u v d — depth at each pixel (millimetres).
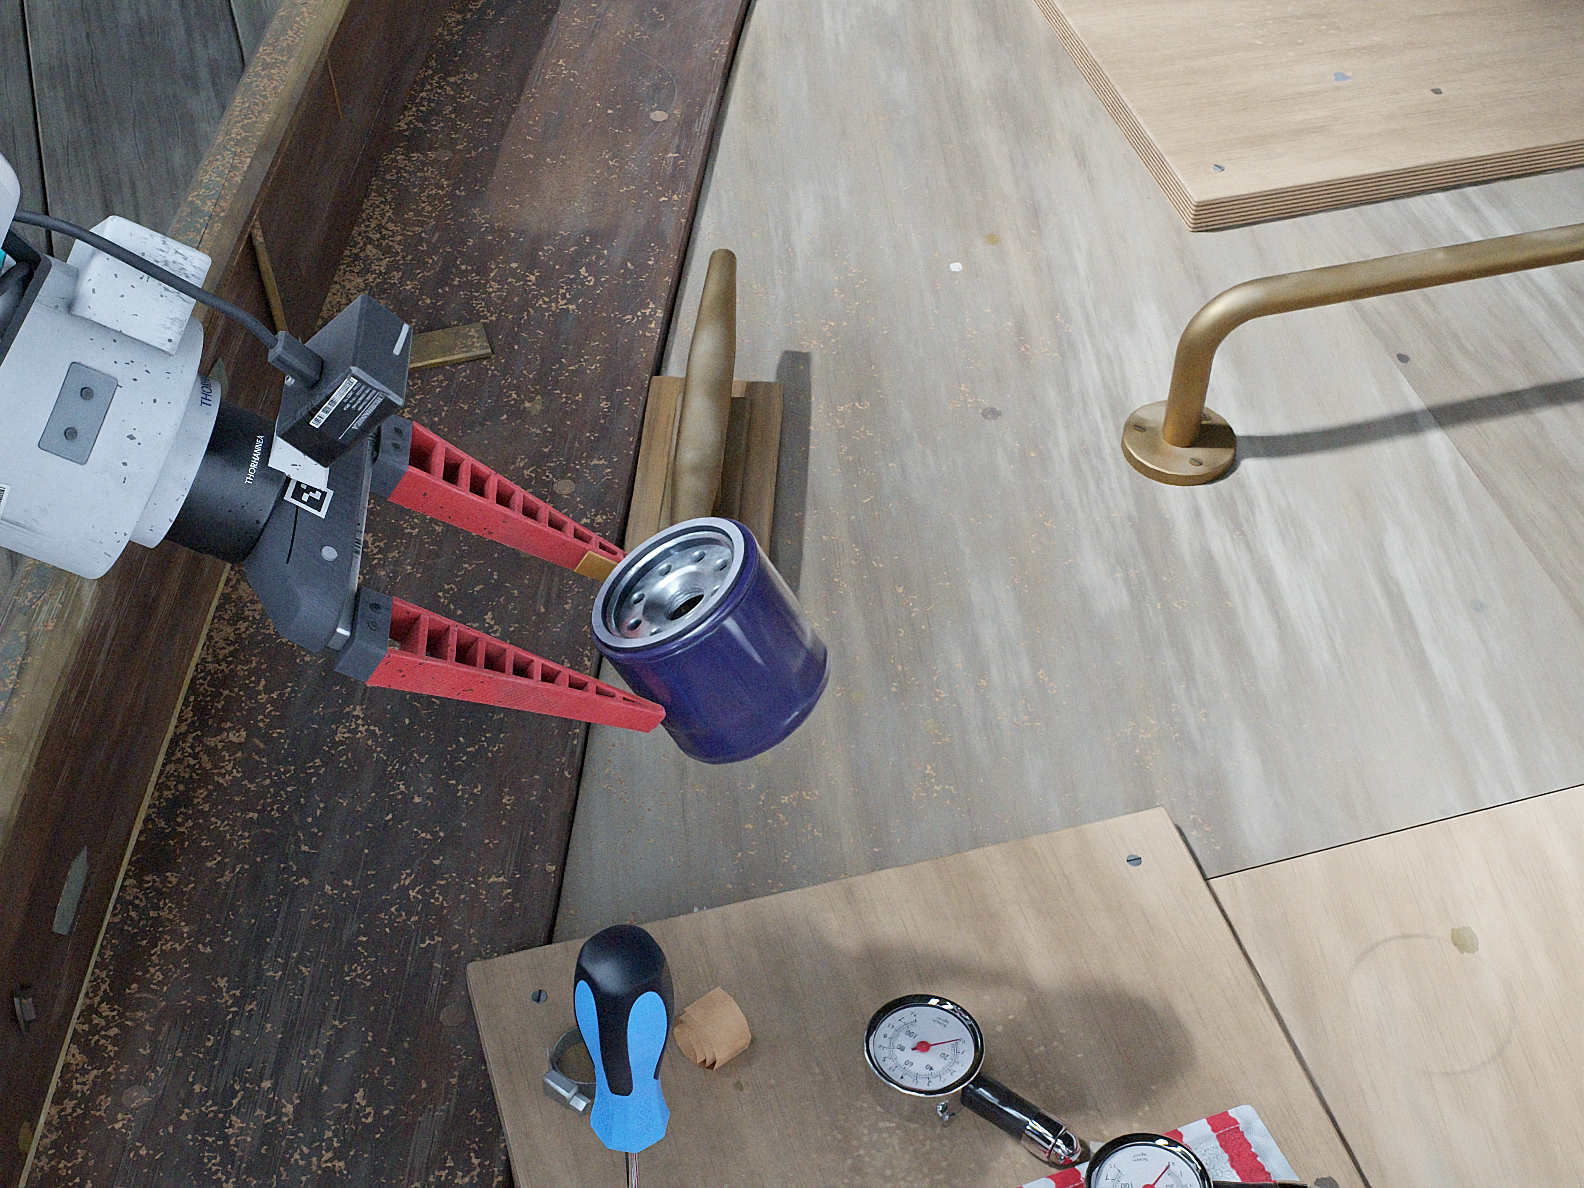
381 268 1499
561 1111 1053
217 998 1118
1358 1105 1084
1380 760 1228
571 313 1465
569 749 1221
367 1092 1081
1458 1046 1105
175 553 1241
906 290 1498
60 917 1098
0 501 764
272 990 1121
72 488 764
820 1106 1058
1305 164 1554
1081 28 1667
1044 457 1389
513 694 838
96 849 1143
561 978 1104
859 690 1263
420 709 1242
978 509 1359
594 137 1593
